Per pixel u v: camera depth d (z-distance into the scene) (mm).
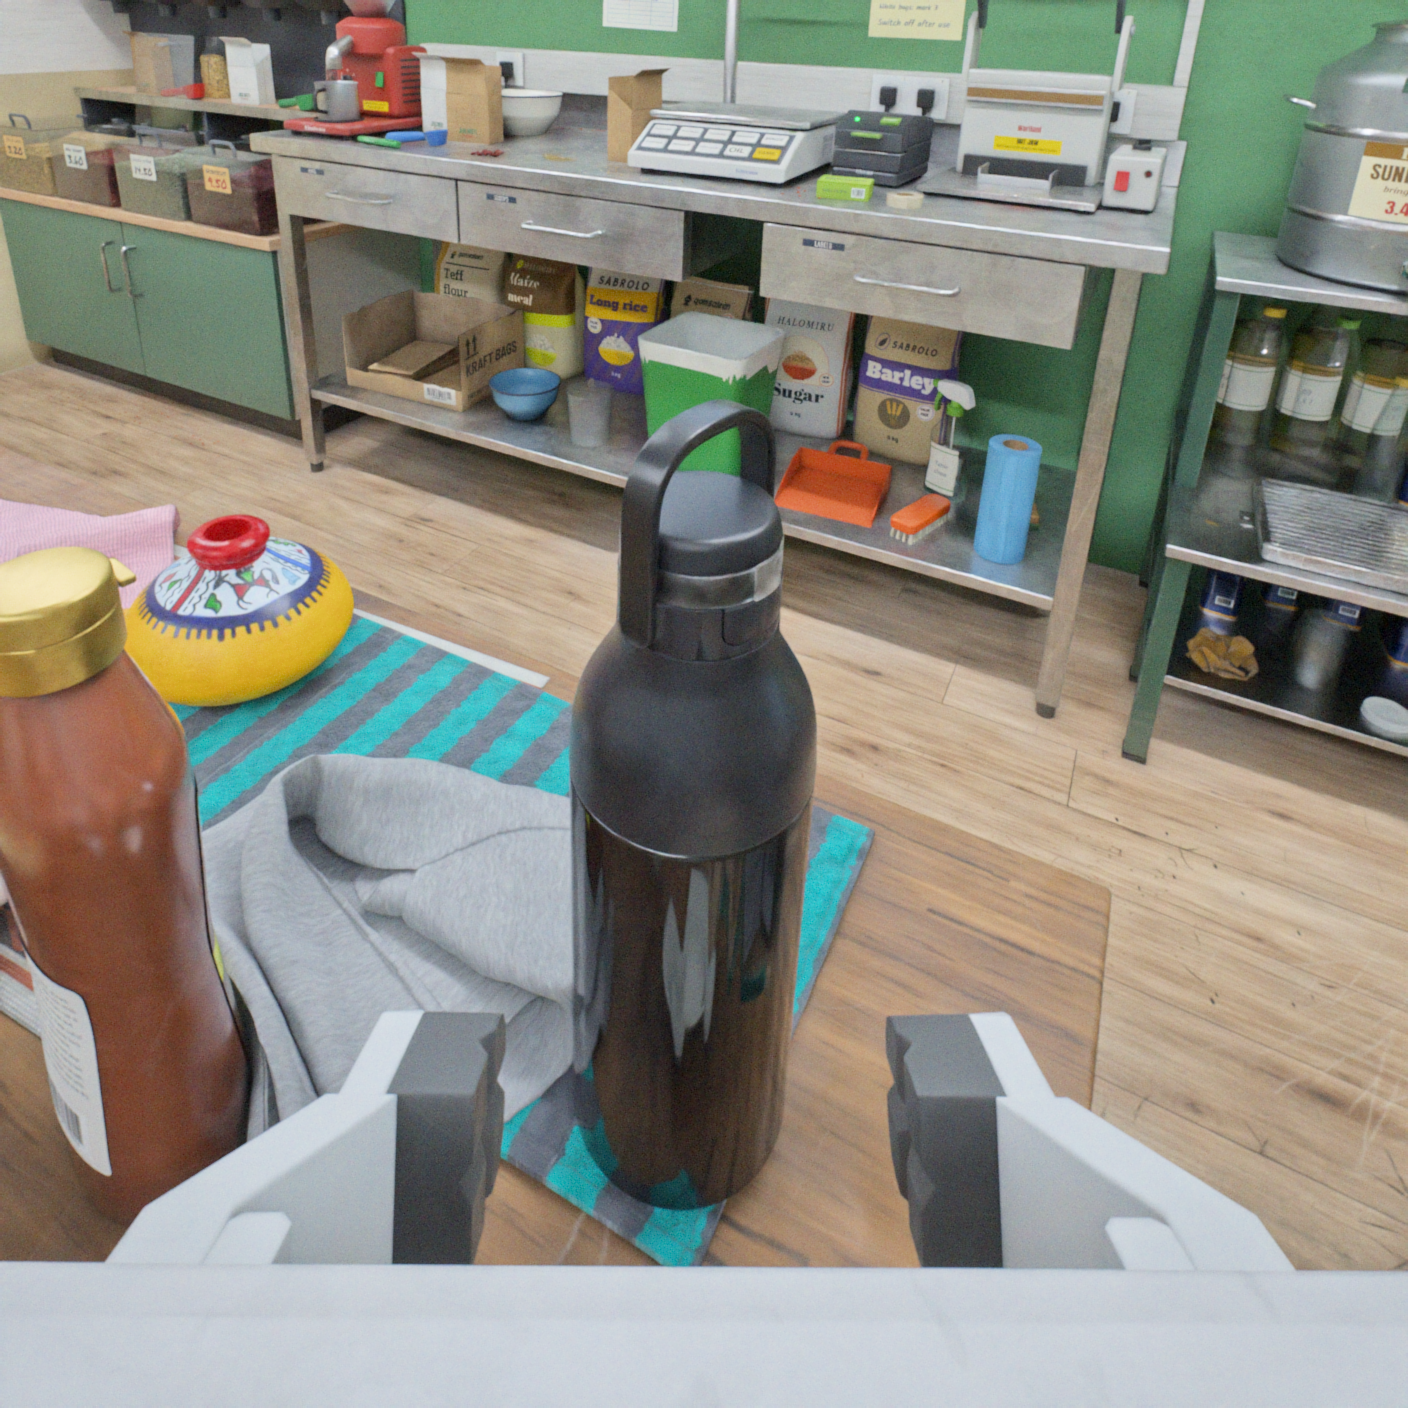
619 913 260
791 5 2125
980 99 1743
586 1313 64
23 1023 347
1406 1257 955
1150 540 2040
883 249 1545
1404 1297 66
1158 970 1236
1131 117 1810
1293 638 1659
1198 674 1559
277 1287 67
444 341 2574
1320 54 1706
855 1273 68
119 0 2928
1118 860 1397
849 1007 364
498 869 384
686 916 253
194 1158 285
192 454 2525
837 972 377
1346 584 1364
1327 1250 958
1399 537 1448
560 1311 64
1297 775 1566
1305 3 1695
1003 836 1431
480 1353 61
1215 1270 69
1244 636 1660
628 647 252
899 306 1559
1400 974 1242
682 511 248
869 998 368
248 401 2586
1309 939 1286
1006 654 1840
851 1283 67
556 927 362
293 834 416
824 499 1911
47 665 236
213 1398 59
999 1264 97
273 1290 66
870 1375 60
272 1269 69
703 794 241
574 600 1961
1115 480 2083
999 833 1436
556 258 1859
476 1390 59
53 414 2733
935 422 2025
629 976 265
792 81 2108
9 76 2883
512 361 2432
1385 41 1458
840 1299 66
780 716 252
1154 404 2002
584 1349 62
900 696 1717
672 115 1860
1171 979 1225
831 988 371
